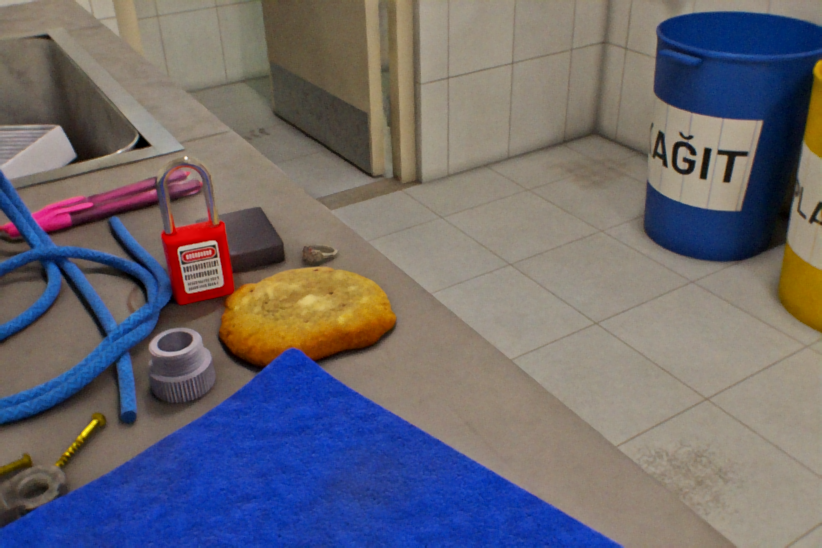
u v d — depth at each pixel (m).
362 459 0.371
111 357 0.428
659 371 1.765
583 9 2.652
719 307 1.967
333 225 0.575
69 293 0.508
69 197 0.627
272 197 0.617
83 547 0.331
